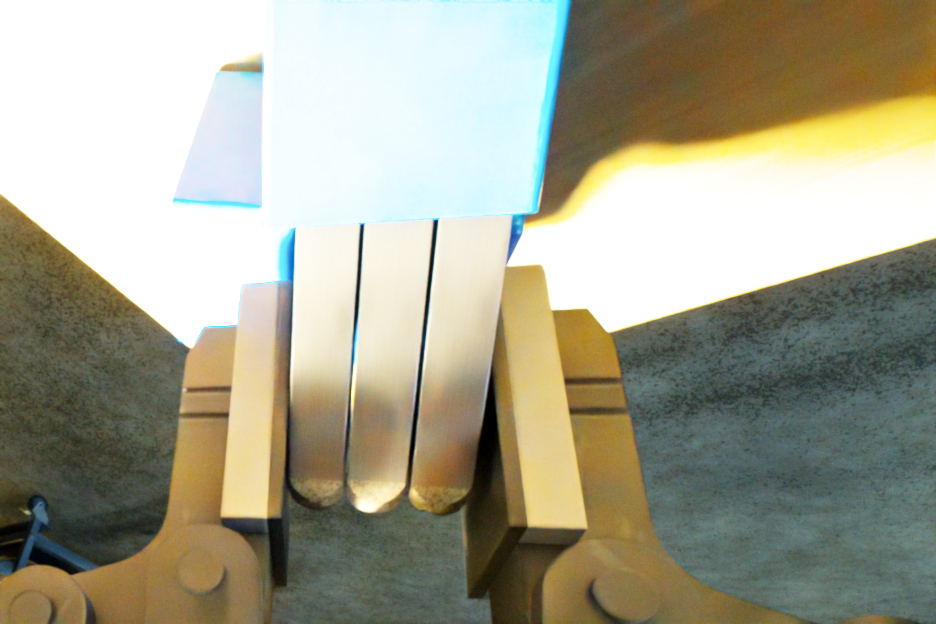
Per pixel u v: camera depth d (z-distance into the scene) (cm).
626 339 111.9
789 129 9.6
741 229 11.0
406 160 6.6
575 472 7.1
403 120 6.5
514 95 6.2
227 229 10.0
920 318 94.9
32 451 210.4
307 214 7.1
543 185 11.3
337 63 6.5
